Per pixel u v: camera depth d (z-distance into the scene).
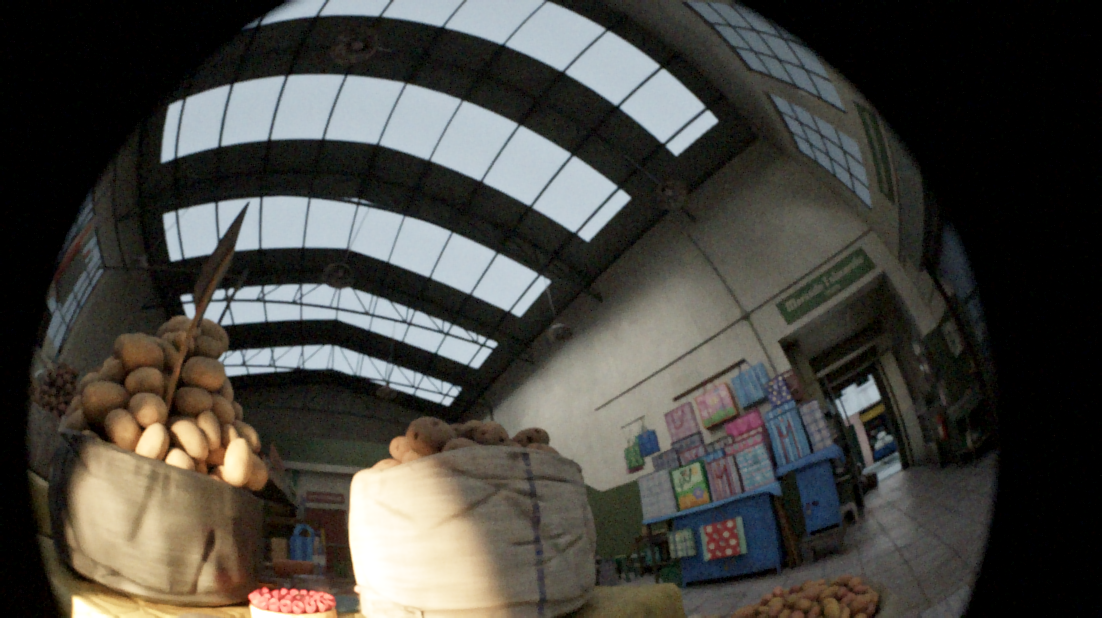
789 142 1.691
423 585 0.308
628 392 5.940
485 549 0.321
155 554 0.172
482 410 11.861
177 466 0.249
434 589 0.308
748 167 3.002
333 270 3.271
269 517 2.544
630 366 5.931
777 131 1.707
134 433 0.191
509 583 0.318
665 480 3.453
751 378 3.589
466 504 0.338
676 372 4.973
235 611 0.291
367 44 0.694
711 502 2.897
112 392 0.154
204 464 0.354
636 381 5.777
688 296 4.719
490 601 0.303
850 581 0.281
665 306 5.186
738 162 3.150
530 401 9.031
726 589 2.347
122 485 0.146
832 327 2.832
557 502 0.387
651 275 5.461
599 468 6.447
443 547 0.319
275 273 5.597
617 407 6.169
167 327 0.348
